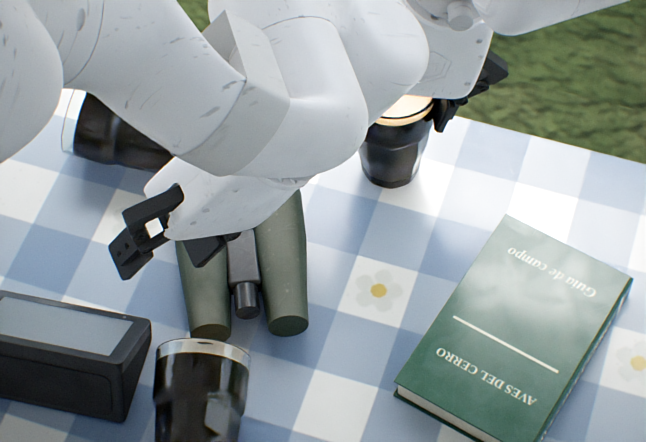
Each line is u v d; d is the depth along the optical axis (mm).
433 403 1202
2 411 1232
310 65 877
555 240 1291
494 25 1013
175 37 801
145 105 819
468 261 1311
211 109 817
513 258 1281
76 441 1215
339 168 1373
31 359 1195
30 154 1388
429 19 1128
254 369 1252
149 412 1230
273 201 1081
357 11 940
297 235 1281
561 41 2493
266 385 1243
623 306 1281
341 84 880
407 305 1286
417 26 971
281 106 830
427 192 1355
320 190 1358
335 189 1359
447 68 1187
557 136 2339
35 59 684
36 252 1324
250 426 1221
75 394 1207
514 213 1340
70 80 791
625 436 1209
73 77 788
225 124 823
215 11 916
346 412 1227
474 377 1214
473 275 1272
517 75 2452
